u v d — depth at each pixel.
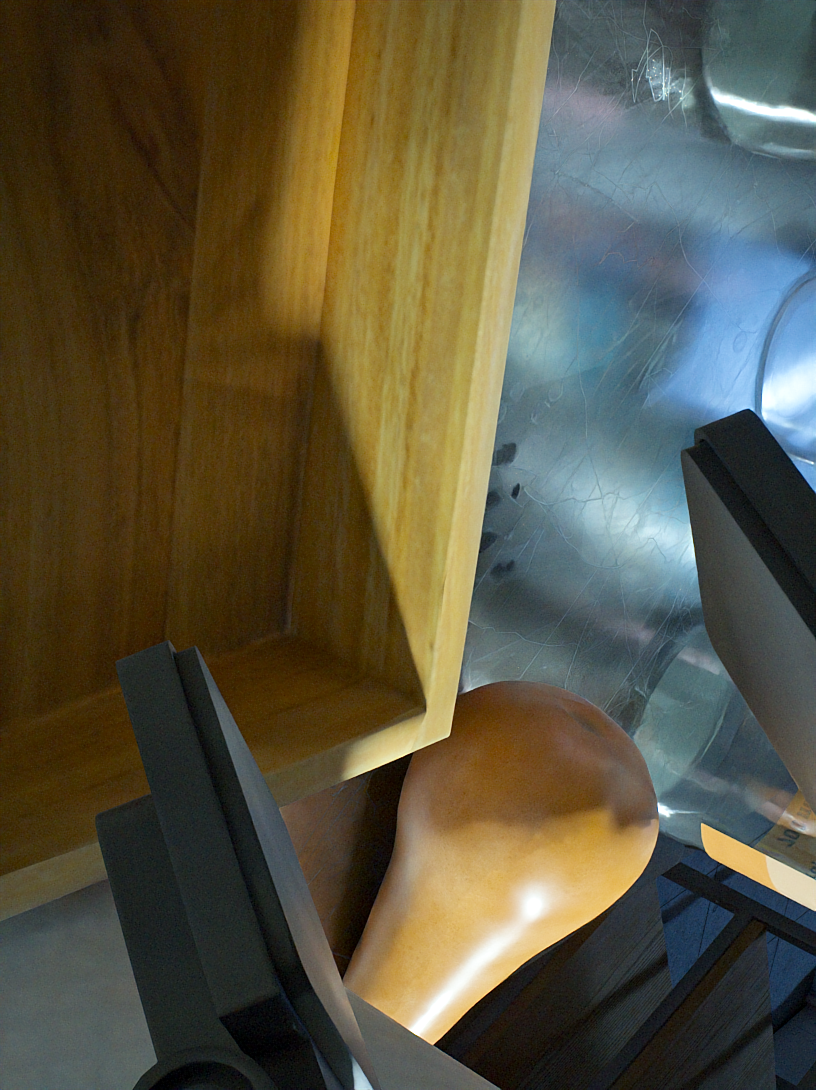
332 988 0.141
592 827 0.400
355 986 0.441
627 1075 2.074
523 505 0.442
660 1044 2.097
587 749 0.408
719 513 0.147
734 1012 2.231
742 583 0.148
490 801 0.400
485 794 0.400
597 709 0.435
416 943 0.424
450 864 0.407
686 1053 2.155
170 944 0.135
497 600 0.449
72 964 0.280
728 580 0.153
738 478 0.144
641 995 2.449
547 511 0.452
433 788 0.410
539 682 0.437
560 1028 2.285
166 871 0.140
